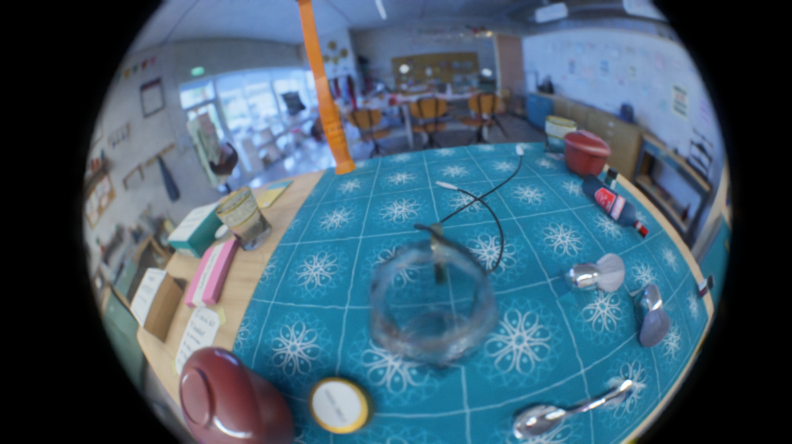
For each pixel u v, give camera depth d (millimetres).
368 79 7108
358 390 111
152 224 1109
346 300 202
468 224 270
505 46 3377
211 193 2519
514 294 176
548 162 383
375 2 3313
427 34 5967
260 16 1971
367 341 163
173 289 185
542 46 2613
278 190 469
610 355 85
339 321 182
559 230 227
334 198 386
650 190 1031
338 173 477
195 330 152
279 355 148
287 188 480
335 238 289
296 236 307
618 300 123
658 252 131
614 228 199
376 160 504
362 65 6715
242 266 263
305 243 289
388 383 128
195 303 183
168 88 1051
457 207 303
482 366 128
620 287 133
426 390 120
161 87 872
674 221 804
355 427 84
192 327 154
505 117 4203
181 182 1803
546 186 312
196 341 137
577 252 192
